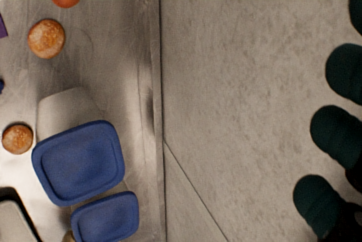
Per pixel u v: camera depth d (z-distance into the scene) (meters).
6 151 0.477
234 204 0.349
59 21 0.413
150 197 0.734
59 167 0.403
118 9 0.452
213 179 0.388
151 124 0.537
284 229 0.263
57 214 0.624
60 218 0.636
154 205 0.714
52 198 0.418
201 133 0.386
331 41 0.168
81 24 0.434
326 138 0.076
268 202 0.279
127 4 0.455
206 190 0.421
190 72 0.370
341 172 0.185
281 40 0.209
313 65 0.187
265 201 0.283
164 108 0.503
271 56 0.224
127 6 0.457
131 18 0.472
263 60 0.234
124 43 0.490
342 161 0.073
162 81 0.477
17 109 0.449
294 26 0.193
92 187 0.459
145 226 0.833
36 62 0.427
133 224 0.568
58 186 0.421
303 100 0.204
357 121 0.073
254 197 0.301
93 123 0.390
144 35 0.443
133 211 0.542
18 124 0.464
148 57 0.452
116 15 0.456
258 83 0.248
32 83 0.441
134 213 0.544
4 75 0.409
